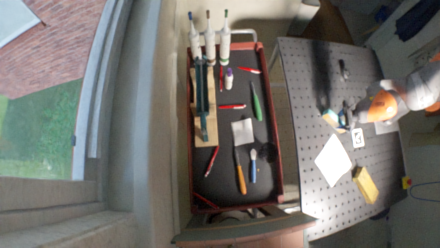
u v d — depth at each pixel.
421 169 0.956
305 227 0.511
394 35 1.193
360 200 0.729
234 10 1.394
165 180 0.552
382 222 1.340
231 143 0.782
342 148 0.807
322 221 0.721
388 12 1.904
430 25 0.752
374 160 0.784
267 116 0.814
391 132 0.827
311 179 0.772
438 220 0.699
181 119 0.902
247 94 0.843
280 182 0.715
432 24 0.730
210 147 0.778
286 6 1.343
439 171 0.757
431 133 0.817
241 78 0.866
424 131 0.938
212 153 0.771
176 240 0.521
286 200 1.474
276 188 0.728
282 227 0.540
